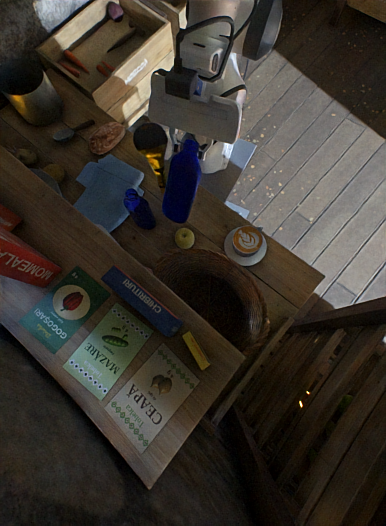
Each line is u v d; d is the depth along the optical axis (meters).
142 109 1.698
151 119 0.589
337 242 1.822
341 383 0.647
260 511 0.482
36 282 0.401
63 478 0.271
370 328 0.708
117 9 1.609
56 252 0.442
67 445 0.309
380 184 1.928
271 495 0.489
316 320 0.961
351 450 0.471
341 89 2.167
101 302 0.414
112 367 0.385
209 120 0.564
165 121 0.583
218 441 0.797
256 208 1.921
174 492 0.392
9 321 0.413
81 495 0.272
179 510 0.370
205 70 0.480
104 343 0.395
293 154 2.031
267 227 1.875
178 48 0.406
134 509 0.313
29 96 1.005
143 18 1.619
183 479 0.442
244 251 0.849
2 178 0.484
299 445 0.617
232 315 0.868
